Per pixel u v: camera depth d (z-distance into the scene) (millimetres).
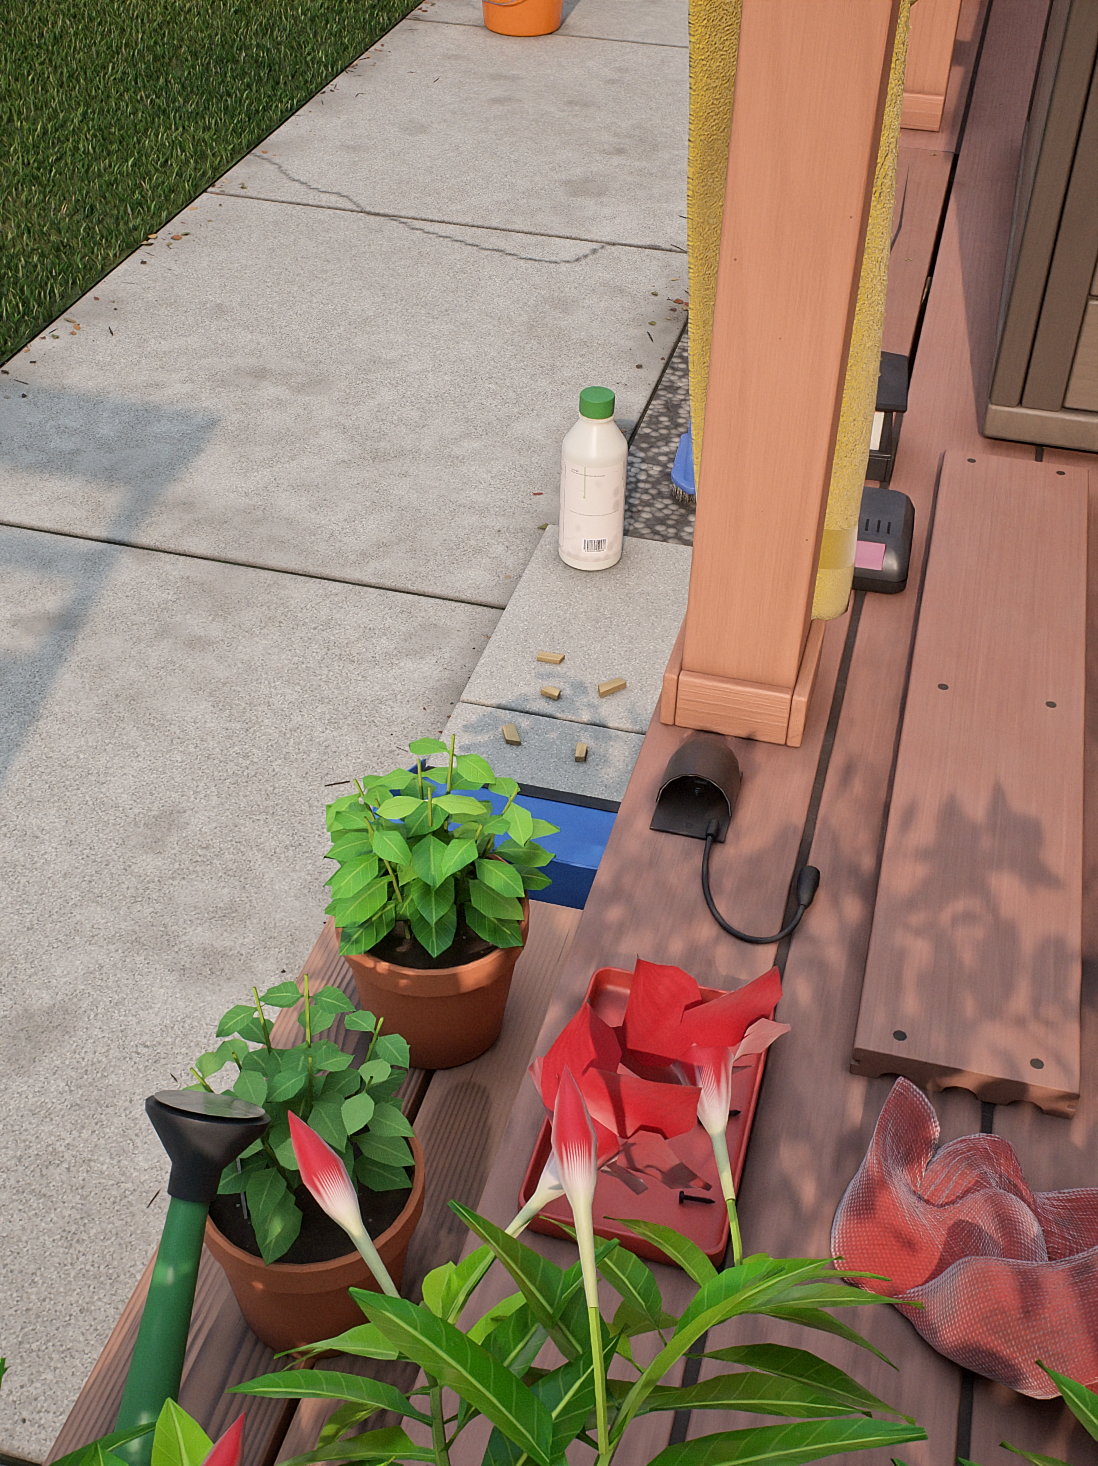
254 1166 1081
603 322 2897
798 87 1050
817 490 1211
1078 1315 864
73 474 2459
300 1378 482
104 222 3192
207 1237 1083
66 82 3781
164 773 1937
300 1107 1070
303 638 2151
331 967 1435
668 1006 558
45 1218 1467
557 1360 920
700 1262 528
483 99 3782
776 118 1065
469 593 2239
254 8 4239
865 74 1036
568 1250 974
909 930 1147
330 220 3221
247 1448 1102
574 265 3082
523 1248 476
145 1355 930
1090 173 1544
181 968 1700
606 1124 550
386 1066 1062
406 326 2868
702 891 1209
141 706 2033
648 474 2500
